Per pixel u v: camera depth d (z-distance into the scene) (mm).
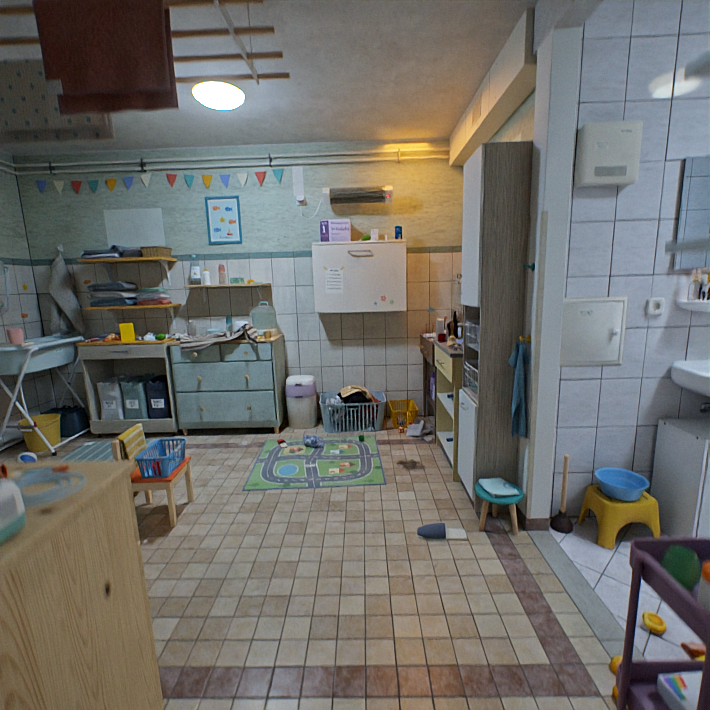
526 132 2169
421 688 1256
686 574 780
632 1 1682
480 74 2347
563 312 1922
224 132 3104
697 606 628
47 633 708
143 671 1002
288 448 3133
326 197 3289
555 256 1779
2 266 3307
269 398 3367
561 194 1730
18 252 3476
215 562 1863
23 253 3527
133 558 972
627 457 2059
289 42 1983
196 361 3319
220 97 2399
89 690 810
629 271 1886
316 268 3387
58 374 3801
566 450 2058
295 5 1723
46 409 3737
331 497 2401
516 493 1958
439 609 1556
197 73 2242
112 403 3466
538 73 1756
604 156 1742
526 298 1944
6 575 631
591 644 1388
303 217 3457
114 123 2876
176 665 1357
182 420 3418
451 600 1598
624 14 1691
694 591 737
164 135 3127
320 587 1688
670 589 699
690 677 840
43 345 3077
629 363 1968
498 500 1929
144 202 3495
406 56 2137
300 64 2183
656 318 1925
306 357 3725
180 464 2271
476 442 2123
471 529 2051
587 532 1999
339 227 3343
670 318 1924
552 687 1246
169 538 2052
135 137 3150
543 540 1947
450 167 3396
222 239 3535
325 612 1558
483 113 2429
